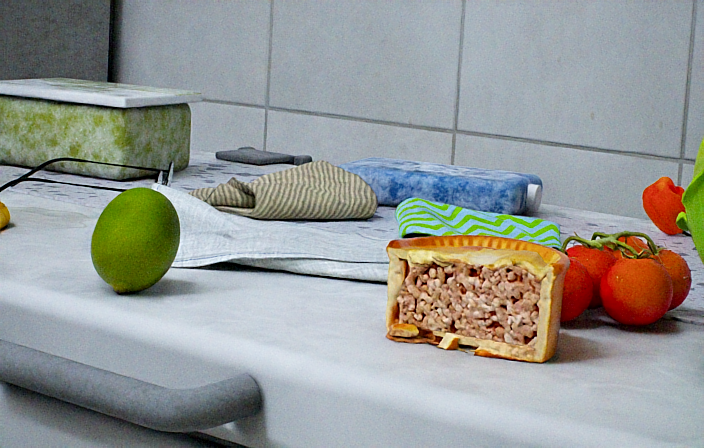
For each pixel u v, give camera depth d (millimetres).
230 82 1673
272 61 1633
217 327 787
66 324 831
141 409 729
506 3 1448
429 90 1513
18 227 1047
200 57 1697
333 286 909
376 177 1222
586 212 1274
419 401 692
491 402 678
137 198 851
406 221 1076
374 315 837
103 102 1267
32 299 851
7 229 1037
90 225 1072
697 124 1340
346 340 775
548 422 656
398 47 1530
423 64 1514
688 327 849
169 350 785
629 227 1205
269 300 860
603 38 1389
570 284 823
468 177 1207
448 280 769
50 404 870
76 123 1290
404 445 697
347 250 991
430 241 803
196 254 946
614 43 1382
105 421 843
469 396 685
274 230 1076
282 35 1621
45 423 870
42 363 776
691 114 1343
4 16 1619
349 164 1246
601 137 1400
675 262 860
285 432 741
